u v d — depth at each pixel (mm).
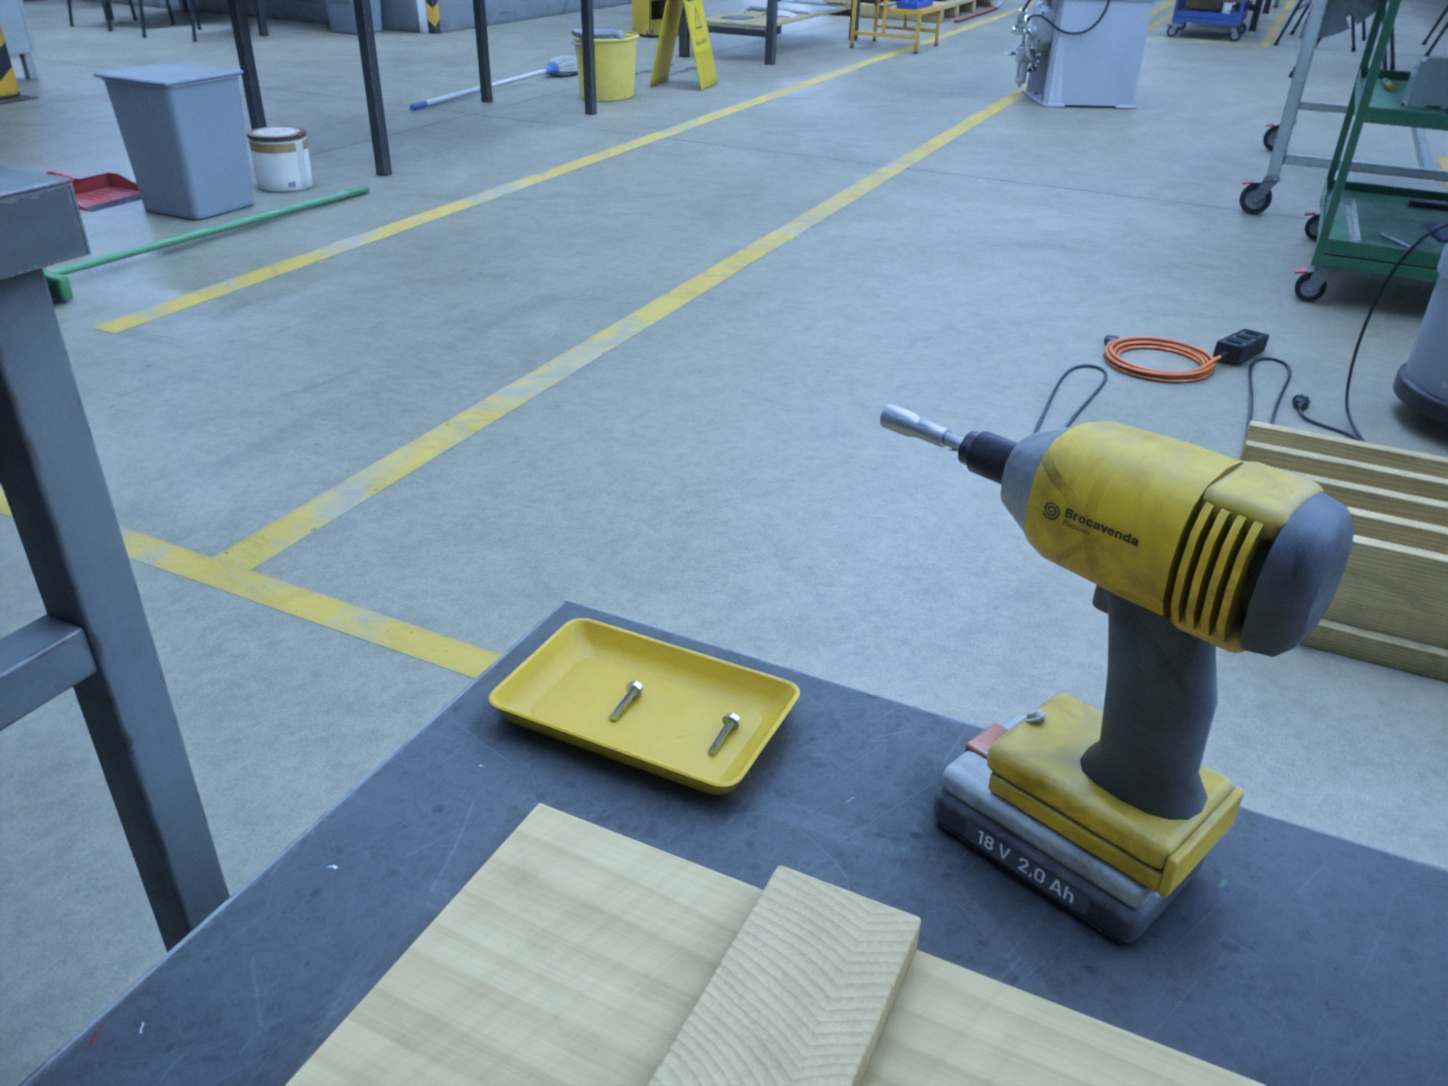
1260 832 592
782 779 618
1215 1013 496
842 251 3236
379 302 2769
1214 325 2765
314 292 2822
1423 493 1698
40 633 592
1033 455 485
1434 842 1279
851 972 472
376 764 1350
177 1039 474
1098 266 3168
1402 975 516
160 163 3294
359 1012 475
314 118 4732
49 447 551
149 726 651
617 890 535
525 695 664
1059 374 2467
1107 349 2553
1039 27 5309
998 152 4461
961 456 526
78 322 2603
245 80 3962
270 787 1312
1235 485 431
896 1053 464
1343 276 3140
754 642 1581
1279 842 586
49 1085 455
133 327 2583
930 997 488
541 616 1624
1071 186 3992
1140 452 457
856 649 1573
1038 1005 486
